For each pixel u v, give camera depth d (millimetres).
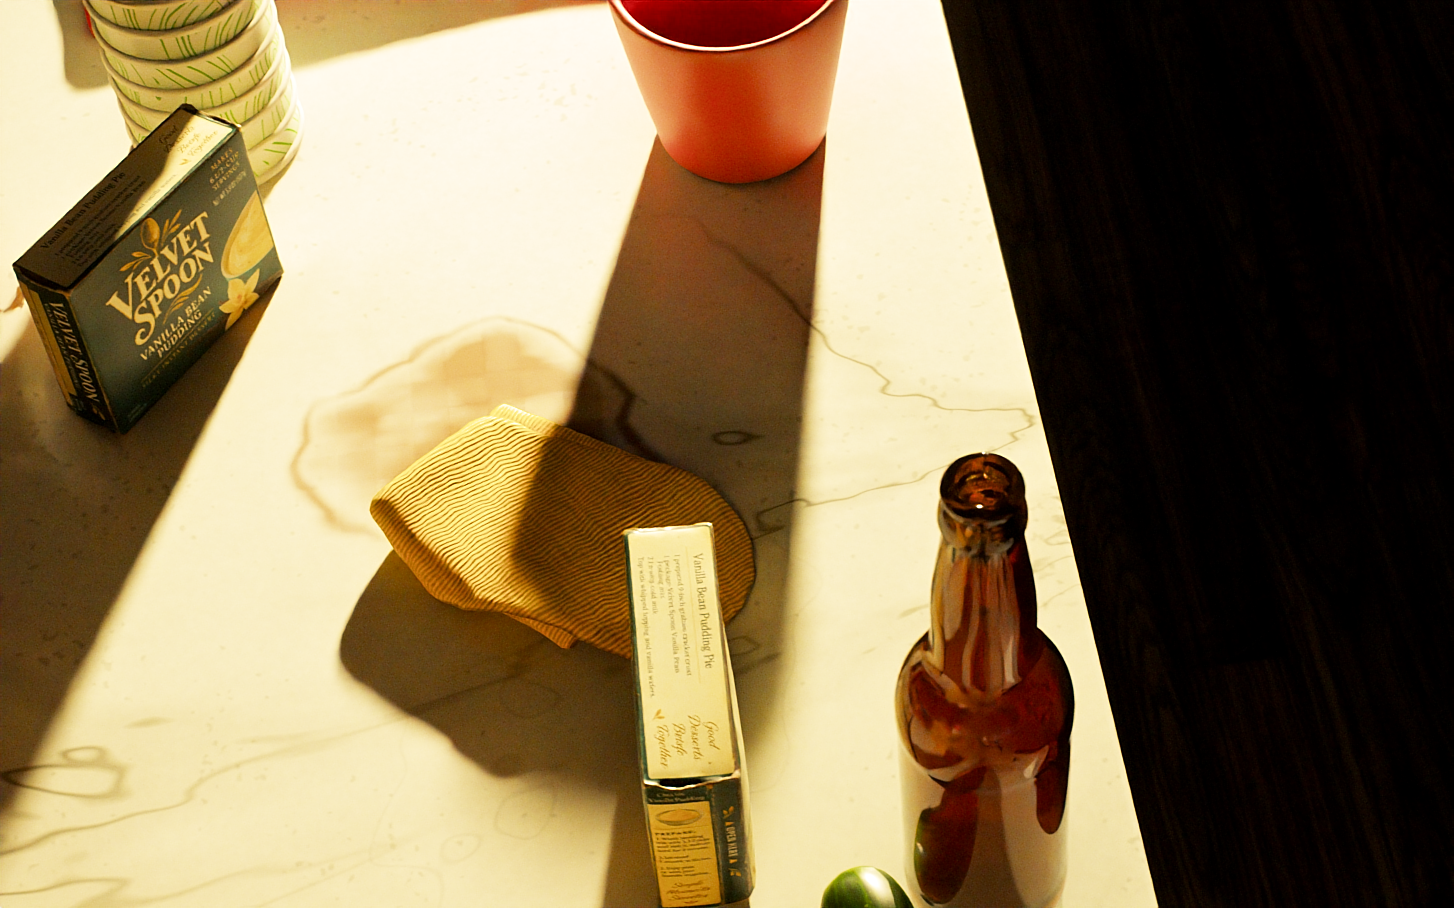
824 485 1147
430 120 1296
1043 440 1153
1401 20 2585
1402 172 2468
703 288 1218
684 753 970
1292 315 2377
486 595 1104
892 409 1169
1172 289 2406
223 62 1223
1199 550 2235
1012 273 2432
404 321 1221
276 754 1087
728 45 1290
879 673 1088
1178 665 2170
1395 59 2555
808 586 1116
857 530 1132
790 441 1162
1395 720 2123
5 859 1067
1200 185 2478
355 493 1164
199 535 1157
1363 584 2202
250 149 1263
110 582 1146
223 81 1226
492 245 1244
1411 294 2381
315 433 1186
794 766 1065
